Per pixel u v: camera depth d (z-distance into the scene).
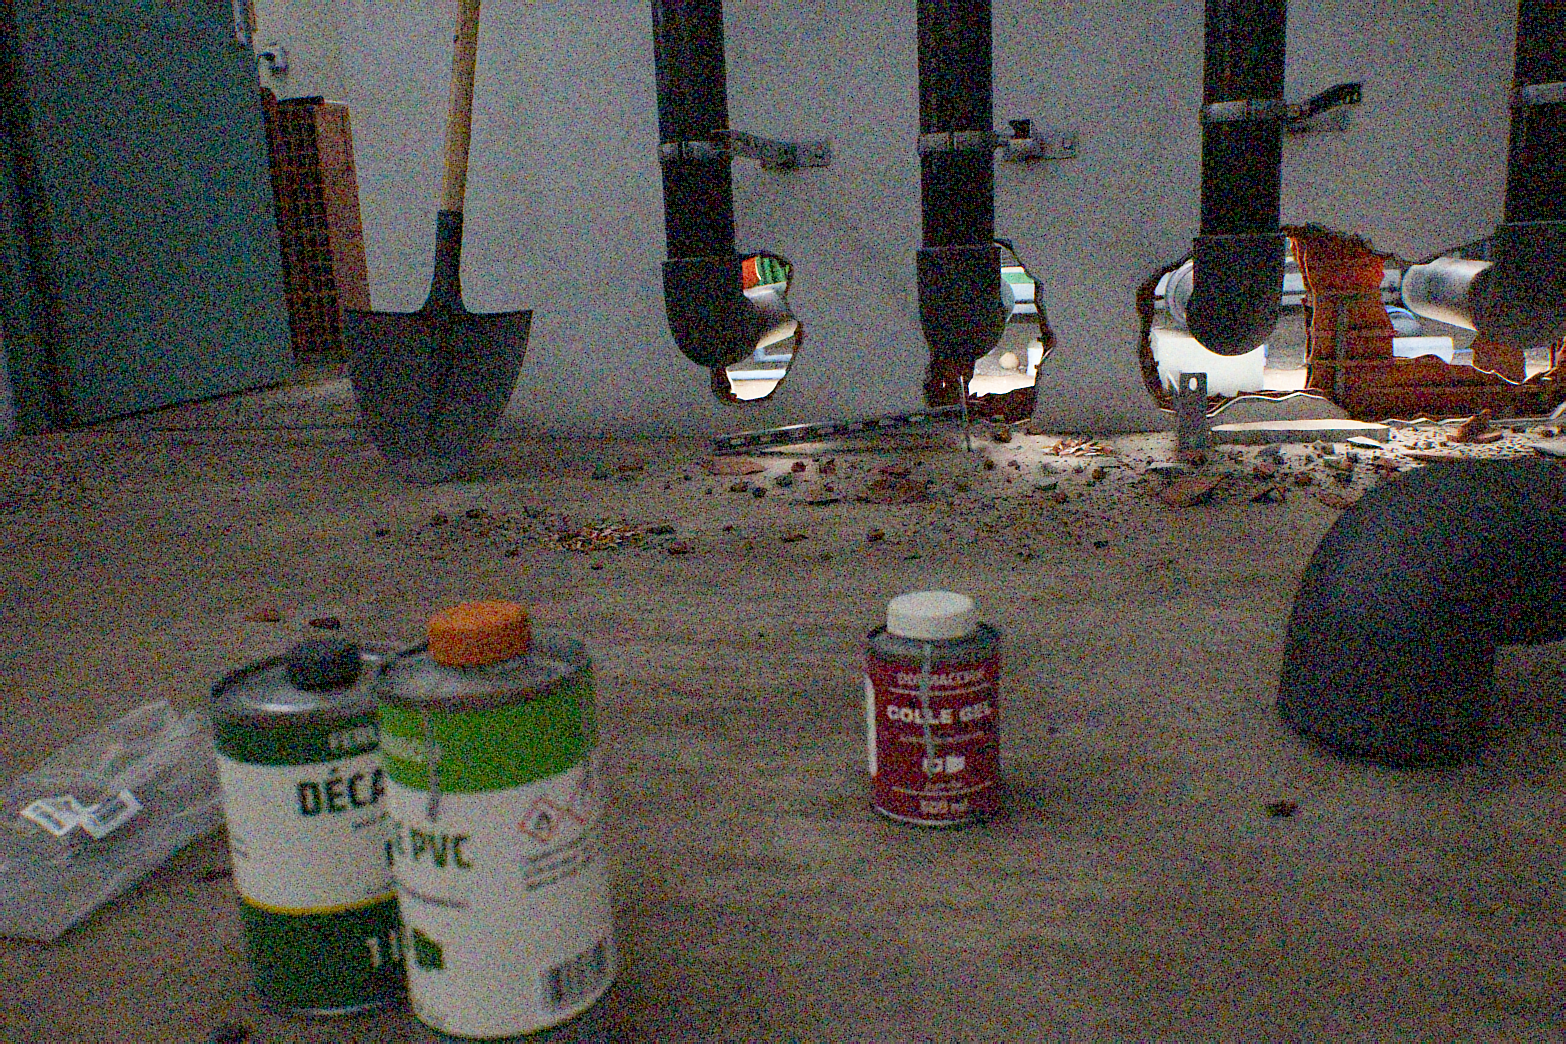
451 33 2.293
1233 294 1.866
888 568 1.373
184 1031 0.605
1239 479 1.749
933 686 0.752
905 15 2.124
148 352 3.105
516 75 2.284
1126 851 0.735
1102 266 2.144
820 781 0.848
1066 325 2.177
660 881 0.725
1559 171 1.748
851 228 2.218
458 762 0.492
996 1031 0.576
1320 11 1.993
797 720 0.956
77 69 2.879
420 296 2.415
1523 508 0.828
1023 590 1.267
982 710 0.765
